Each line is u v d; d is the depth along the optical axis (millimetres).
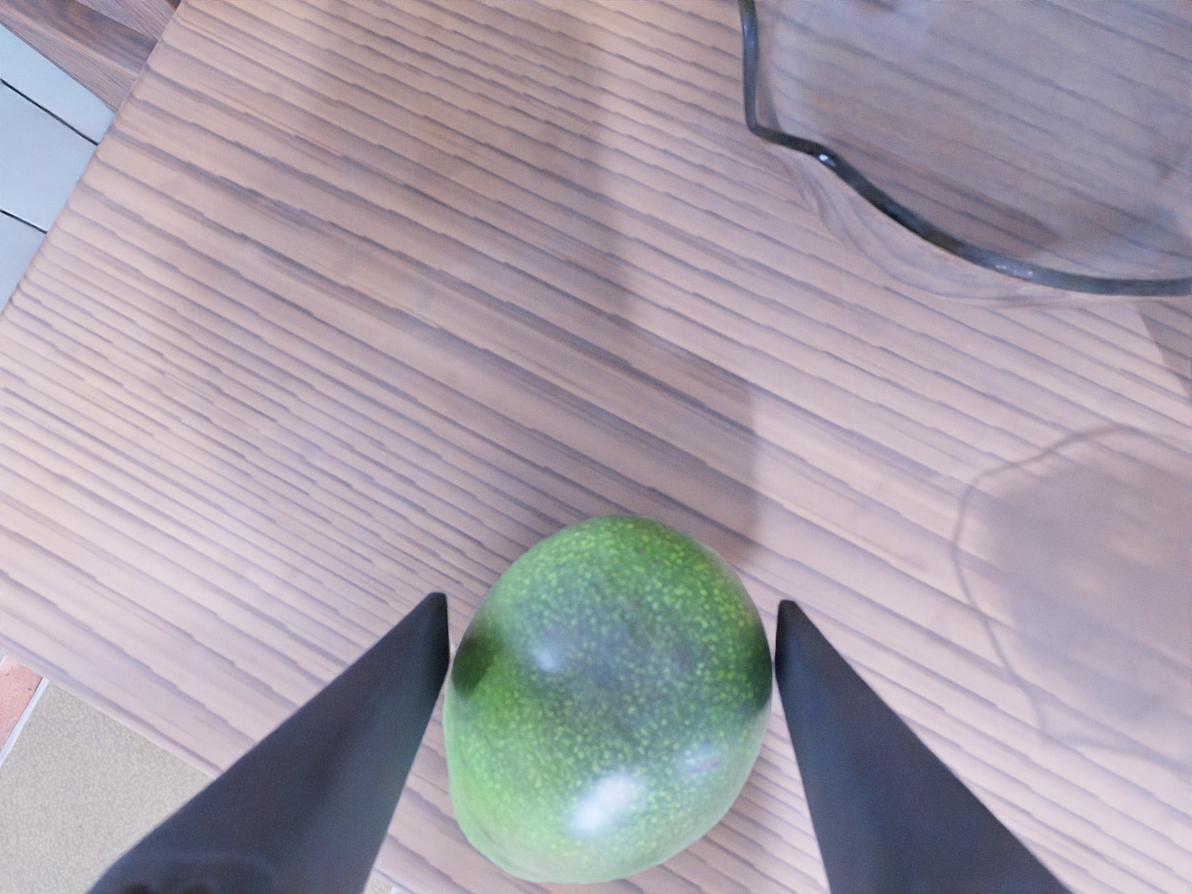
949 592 221
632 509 229
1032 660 217
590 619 150
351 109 247
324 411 238
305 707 127
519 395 234
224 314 243
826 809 125
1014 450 223
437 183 242
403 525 233
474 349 236
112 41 620
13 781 1060
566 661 149
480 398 235
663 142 239
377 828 129
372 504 234
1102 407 223
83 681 234
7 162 892
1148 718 213
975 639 219
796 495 226
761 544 225
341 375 238
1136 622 216
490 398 235
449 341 237
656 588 152
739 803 219
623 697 146
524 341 236
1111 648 216
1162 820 211
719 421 229
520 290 237
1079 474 221
